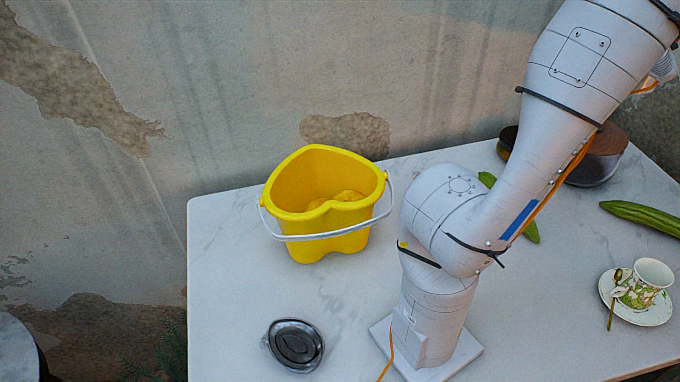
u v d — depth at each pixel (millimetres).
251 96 833
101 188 892
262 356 678
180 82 778
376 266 789
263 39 762
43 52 688
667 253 789
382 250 814
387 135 986
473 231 410
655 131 989
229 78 796
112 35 697
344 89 874
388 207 889
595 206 874
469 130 1039
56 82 725
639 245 804
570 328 695
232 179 961
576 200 887
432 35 840
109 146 831
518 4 840
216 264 803
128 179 893
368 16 781
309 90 855
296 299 747
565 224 844
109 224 962
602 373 644
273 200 724
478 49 888
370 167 740
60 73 717
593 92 360
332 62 826
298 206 828
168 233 1025
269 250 822
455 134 1037
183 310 1237
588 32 351
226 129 869
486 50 894
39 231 927
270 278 778
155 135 839
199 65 766
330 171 808
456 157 990
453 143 1056
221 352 685
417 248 515
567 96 365
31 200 870
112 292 1118
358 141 976
